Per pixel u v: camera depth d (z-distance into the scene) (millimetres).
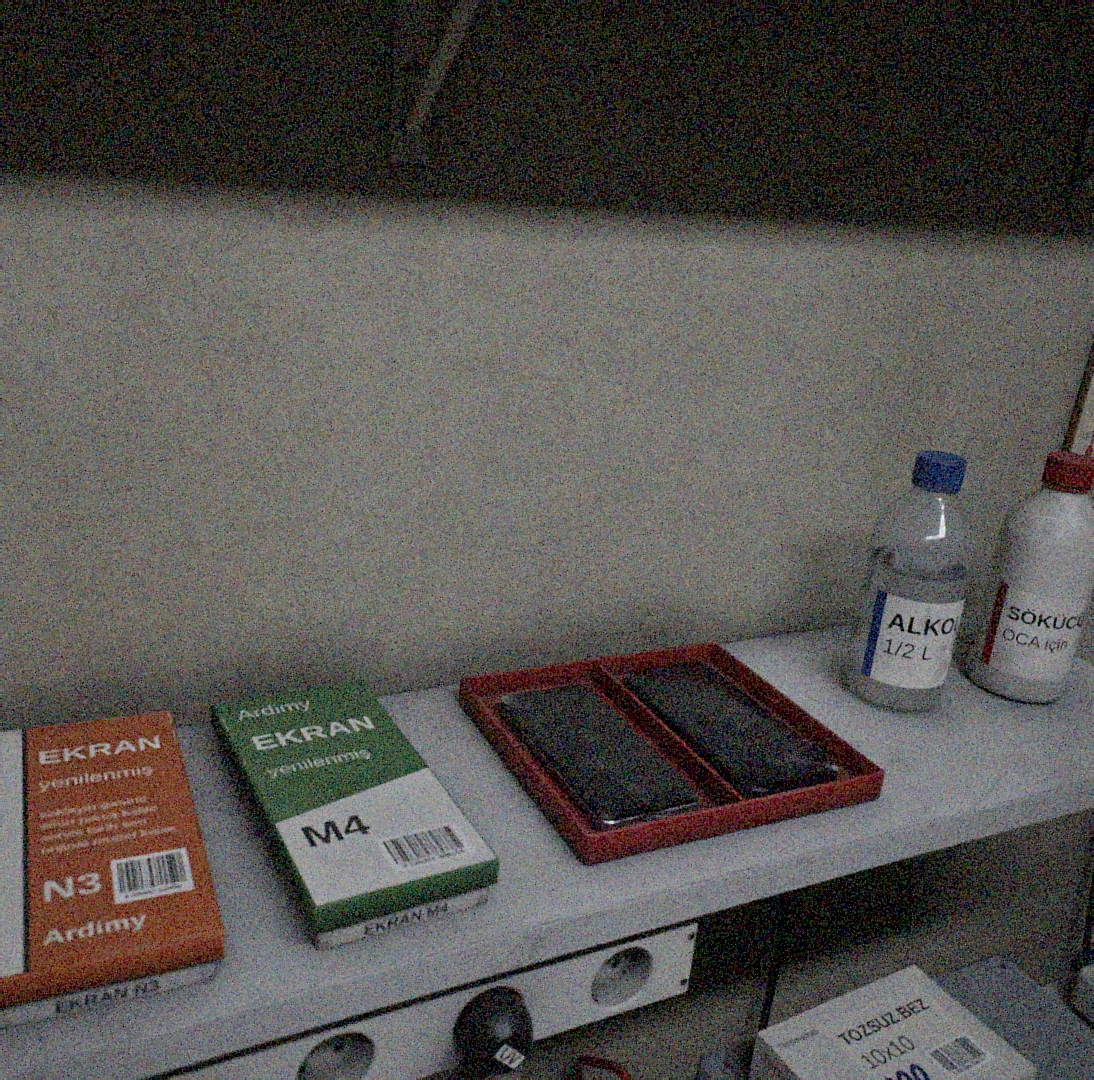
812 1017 846
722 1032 1082
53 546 639
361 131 636
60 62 560
